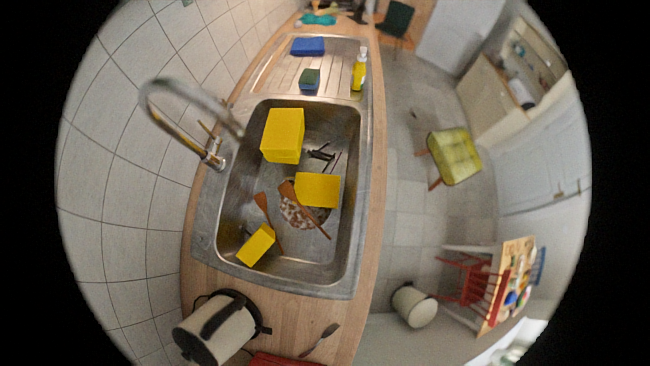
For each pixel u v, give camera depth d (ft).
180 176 1.214
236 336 0.664
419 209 4.243
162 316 0.628
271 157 1.649
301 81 1.666
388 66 6.104
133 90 0.481
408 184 4.466
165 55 0.632
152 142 0.815
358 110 1.658
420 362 1.138
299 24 2.239
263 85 1.807
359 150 1.523
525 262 1.357
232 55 1.505
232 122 0.646
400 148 4.811
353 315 1.071
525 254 1.428
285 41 2.151
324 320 1.057
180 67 0.857
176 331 0.383
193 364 0.560
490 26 2.237
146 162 0.781
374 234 1.293
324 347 0.952
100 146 0.305
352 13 2.710
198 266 1.157
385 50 6.588
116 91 0.325
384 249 3.933
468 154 3.243
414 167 4.627
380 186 1.416
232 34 1.312
